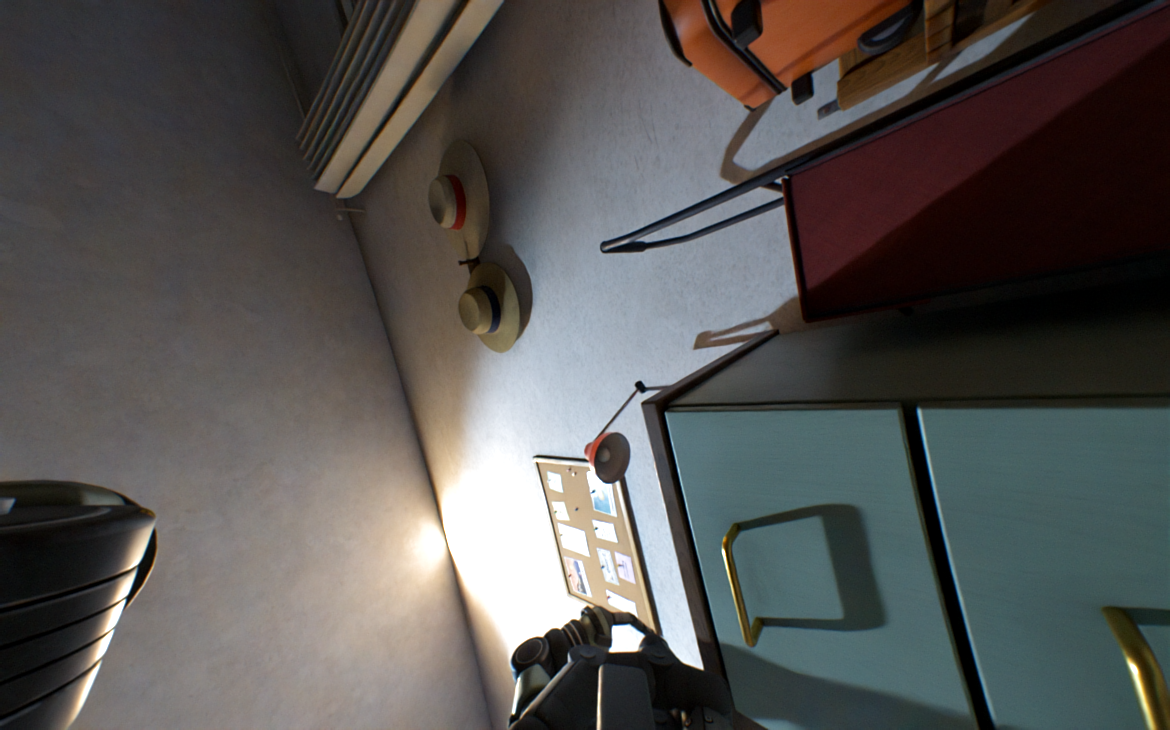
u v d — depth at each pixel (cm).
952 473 30.7
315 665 189.9
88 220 157.1
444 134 147.1
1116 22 35.2
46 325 148.3
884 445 32.8
